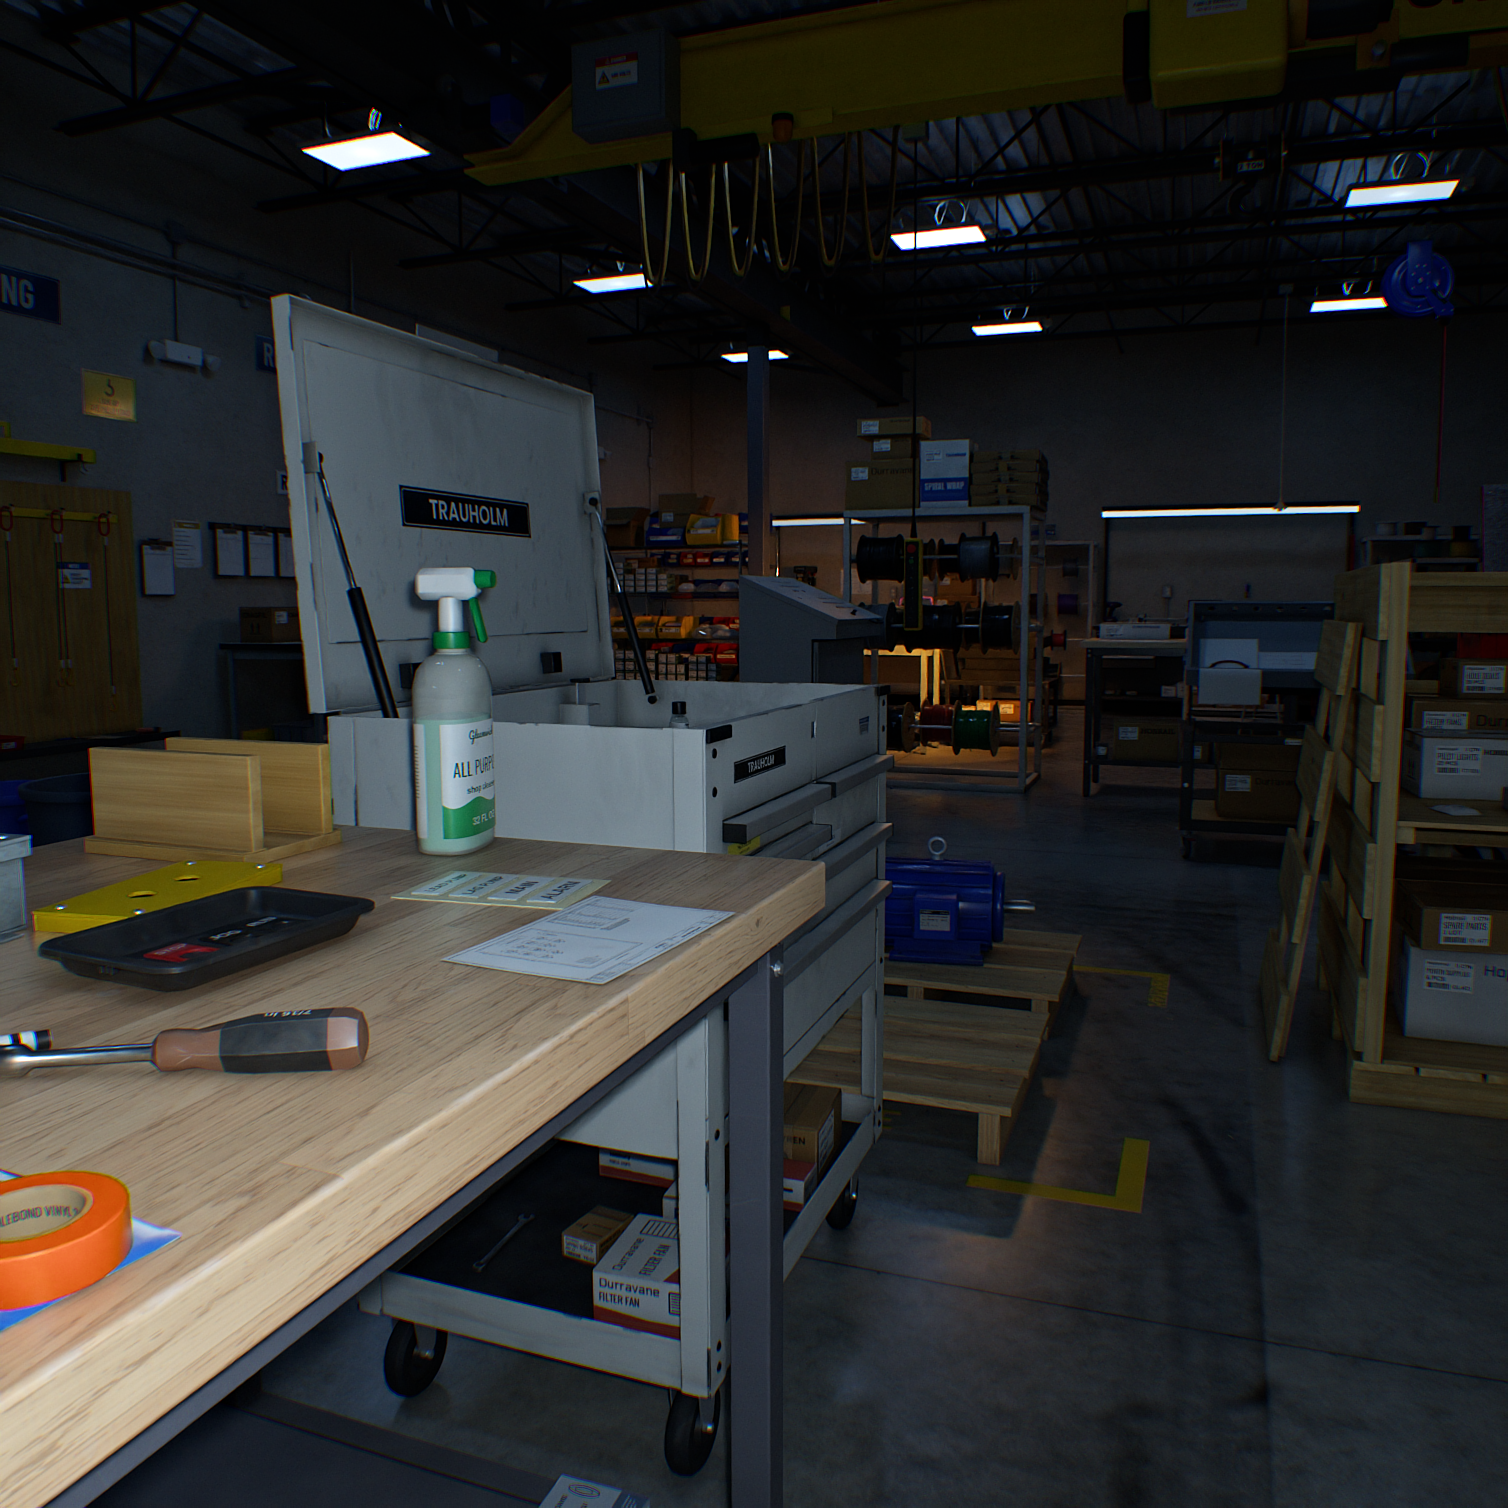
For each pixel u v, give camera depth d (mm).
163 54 6599
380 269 8784
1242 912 4363
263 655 7370
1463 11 4141
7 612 6108
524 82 5637
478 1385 1716
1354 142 7834
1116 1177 2344
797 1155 1982
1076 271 11239
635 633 2256
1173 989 3497
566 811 1449
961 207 9313
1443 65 4042
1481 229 9649
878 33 4886
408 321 9119
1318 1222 2154
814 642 5323
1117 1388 1699
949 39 4788
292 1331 521
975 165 8505
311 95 5515
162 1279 413
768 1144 1079
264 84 5589
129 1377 389
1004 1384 1714
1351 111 7447
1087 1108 2673
